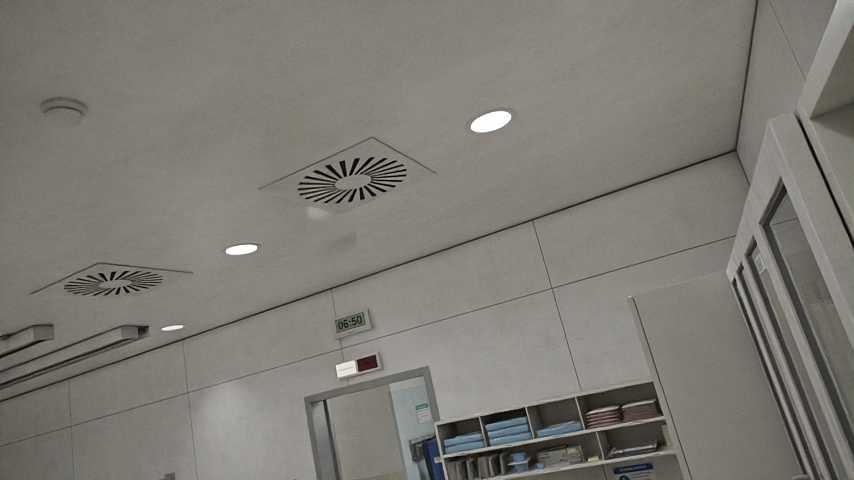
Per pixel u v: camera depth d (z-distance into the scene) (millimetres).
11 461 6332
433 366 4155
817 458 993
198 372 5218
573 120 2497
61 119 1598
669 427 1712
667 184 3595
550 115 2394
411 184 2788
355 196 2776
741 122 2939
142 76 1563
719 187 3457
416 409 6263
